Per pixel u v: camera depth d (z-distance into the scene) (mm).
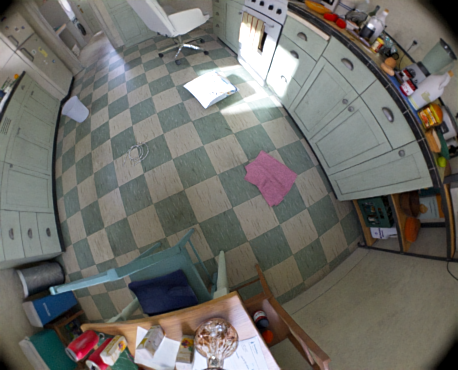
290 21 549
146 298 550
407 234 512
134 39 1485
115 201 1092
